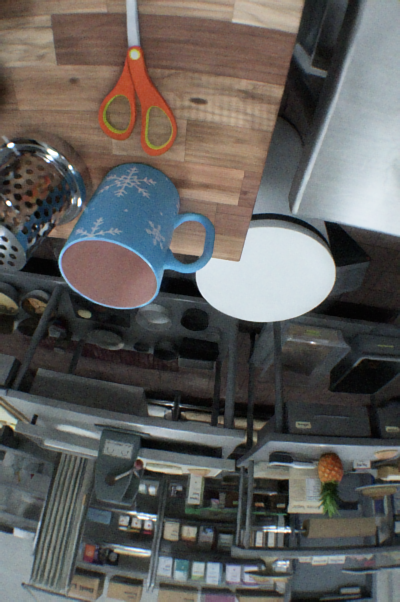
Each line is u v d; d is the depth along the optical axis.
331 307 1.915
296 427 1.232
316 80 0.950
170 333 1.861
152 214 0.283
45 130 0.291
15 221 0.334
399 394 2.896
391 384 2.720
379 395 2.937
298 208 0.352
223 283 0.777
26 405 1.208
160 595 2.122
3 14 0.200
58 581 1.907
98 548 2.380
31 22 0.207
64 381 1.315
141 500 2.965
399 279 1.651
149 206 0.284
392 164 0.291
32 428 1.254
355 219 0.353
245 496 3.088
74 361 1.943
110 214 0.260
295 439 1.189
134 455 1.202
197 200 0.348
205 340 1.882
